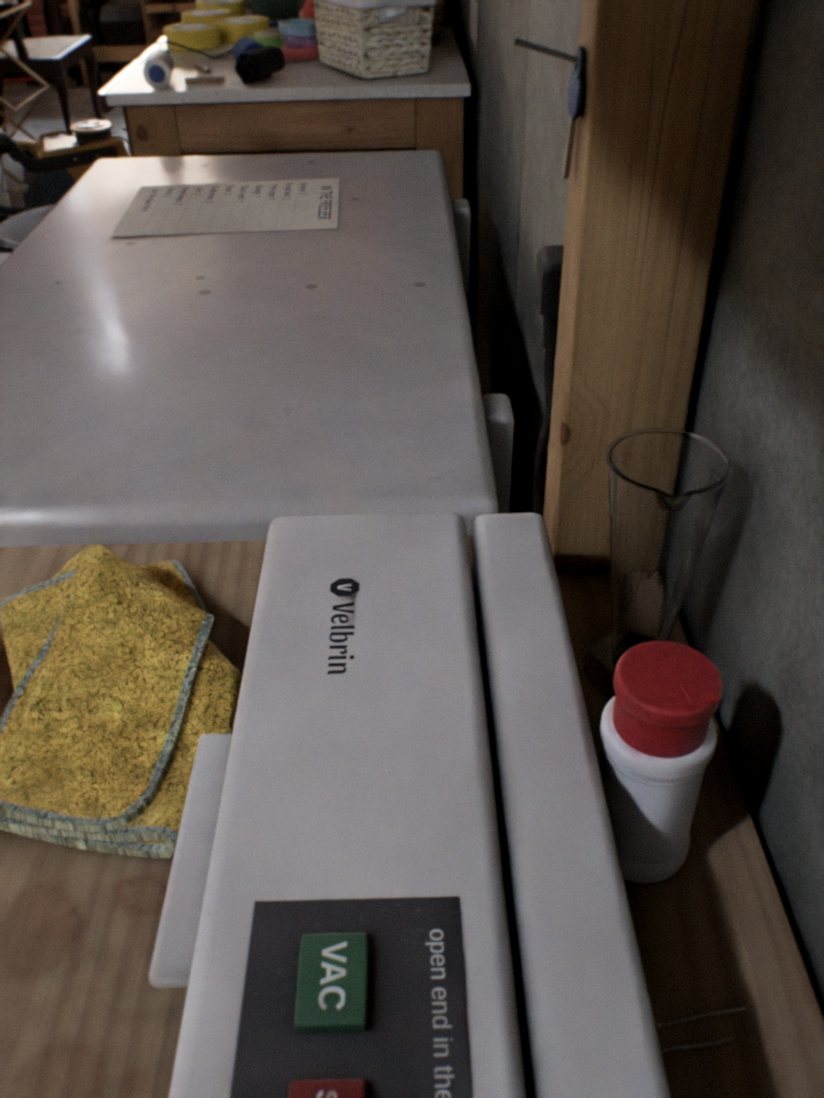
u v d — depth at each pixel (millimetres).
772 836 398
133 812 397
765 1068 322
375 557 438
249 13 2475
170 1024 339
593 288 443
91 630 450
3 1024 339
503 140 1374
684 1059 326
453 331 926
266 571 433
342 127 1763
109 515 692
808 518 355
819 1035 331
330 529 456
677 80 390
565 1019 268
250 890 301
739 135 416
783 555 380
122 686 438
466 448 750
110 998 347
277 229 1174
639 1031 265
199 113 1743
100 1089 321
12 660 470
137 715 432
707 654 482
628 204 420
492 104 1523
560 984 276
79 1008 344
